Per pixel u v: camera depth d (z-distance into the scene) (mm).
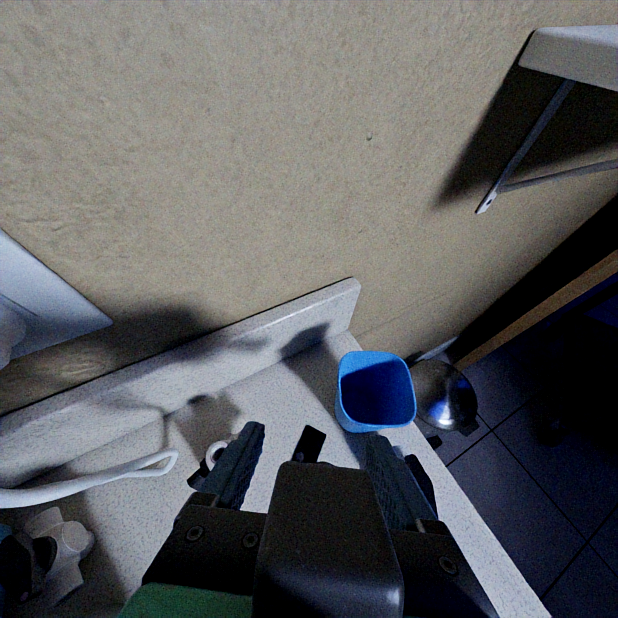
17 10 71
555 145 281
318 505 52
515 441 1091
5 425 177
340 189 178
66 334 153
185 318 201
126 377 200
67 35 78
